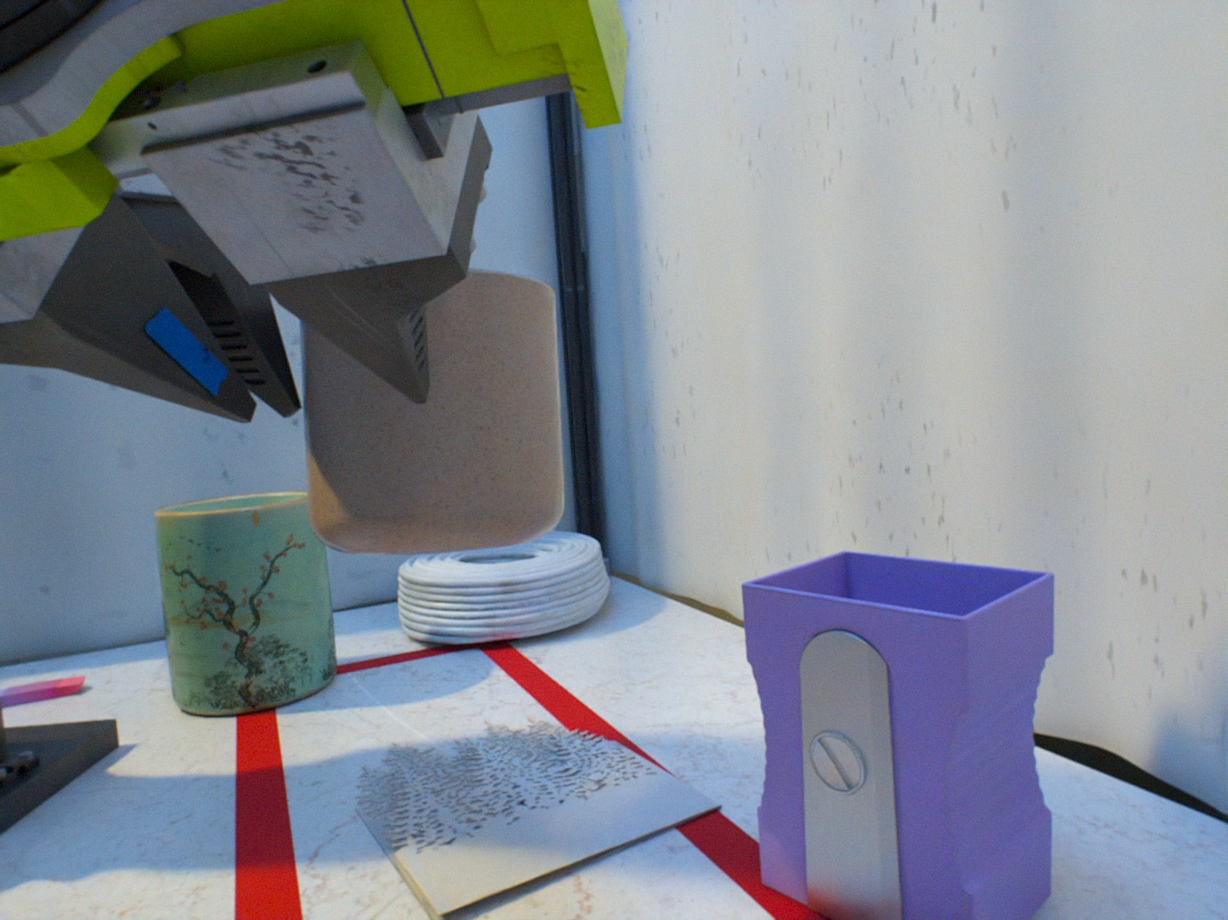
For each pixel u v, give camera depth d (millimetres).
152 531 702
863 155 467
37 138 108
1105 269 361
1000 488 407
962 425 429
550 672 545
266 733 473
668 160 678
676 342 696
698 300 661
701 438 674
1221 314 309
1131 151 344
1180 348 329
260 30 116
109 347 172
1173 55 323
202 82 119
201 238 229
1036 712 405
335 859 334
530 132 819
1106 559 374
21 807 388
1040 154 377
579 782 380
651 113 691
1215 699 324
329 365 232
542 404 248
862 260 475
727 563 655
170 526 498
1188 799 577
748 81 552
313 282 147
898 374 467
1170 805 332
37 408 663
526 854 321
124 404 689
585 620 667
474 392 230
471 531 230
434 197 134
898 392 468
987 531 416
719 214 615
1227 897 273
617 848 326
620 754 408
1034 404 390
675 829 339
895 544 480
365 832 354
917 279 451
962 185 412
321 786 401
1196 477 326
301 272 141
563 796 367
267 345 243
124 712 525
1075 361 377
